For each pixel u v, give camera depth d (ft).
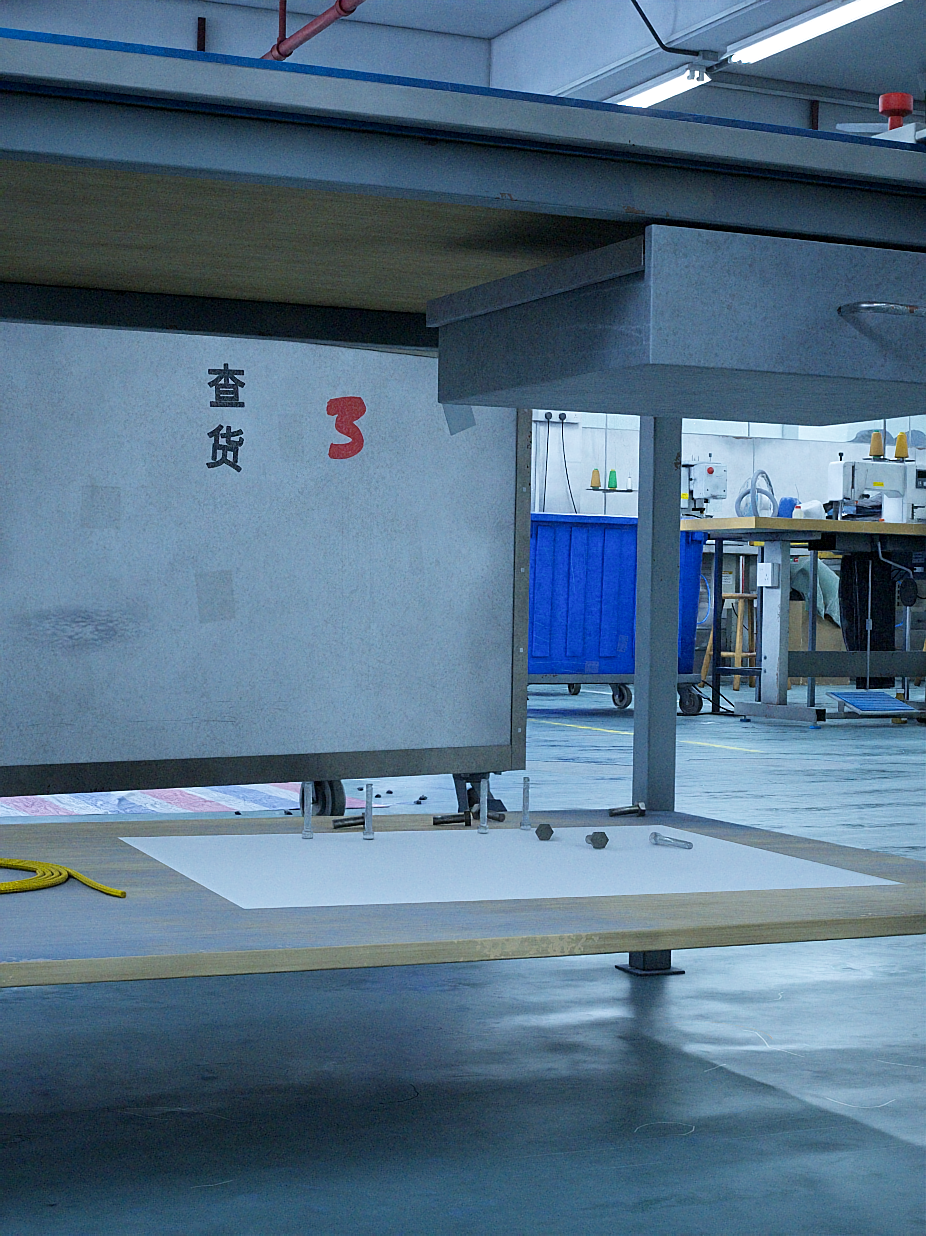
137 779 10.374
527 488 12.050
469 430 11.765
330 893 5.845
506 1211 5.076
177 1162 5.454
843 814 14.876
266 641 10.882
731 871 6.486
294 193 5.605
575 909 5.638
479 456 11.818
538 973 8.339
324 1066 6.613
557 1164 5.511
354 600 11.255
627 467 39.264
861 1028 7.355
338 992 7.857
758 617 31.572
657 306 5.140
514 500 11.999
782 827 13.943
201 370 10.583
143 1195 5.145
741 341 5.239
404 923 5.341
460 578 11.744
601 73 33.445
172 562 10.494
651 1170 5.468
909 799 16.114
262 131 4.720
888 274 5.415
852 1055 6.909
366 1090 6.302
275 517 10.904
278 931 5.173
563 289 5.592
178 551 10.516
